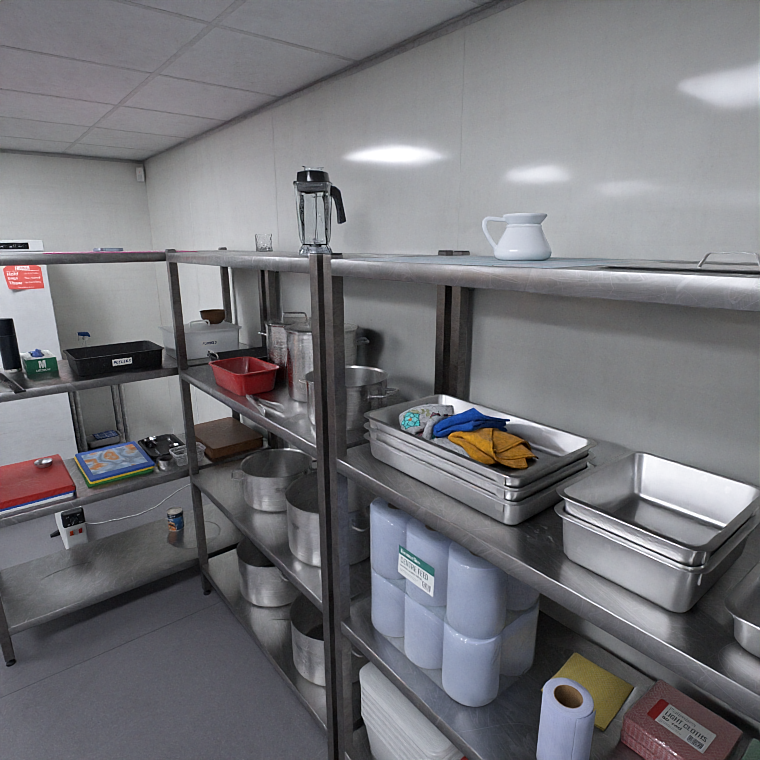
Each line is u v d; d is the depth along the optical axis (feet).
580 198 4.326
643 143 3.867
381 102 6.023
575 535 3.052
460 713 4.124
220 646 7.874
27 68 6.309
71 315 13.129
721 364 3.705
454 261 3.581
